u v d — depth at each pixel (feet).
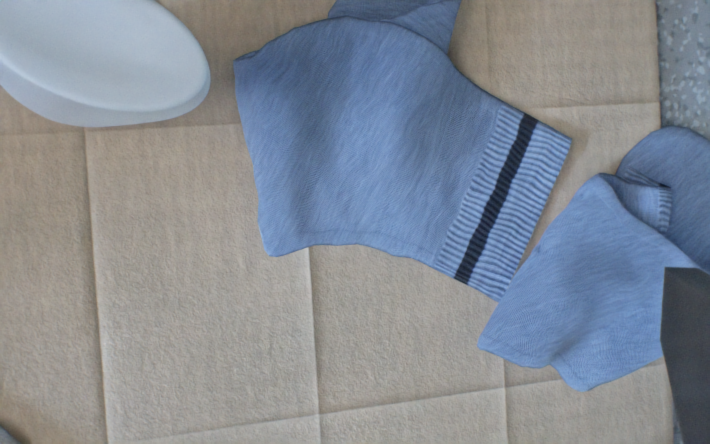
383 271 1.236
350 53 1.165
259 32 1.177
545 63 1.294
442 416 1.268
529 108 1.289
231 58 1.168
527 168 1.283
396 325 1.244
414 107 1.187
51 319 1.116
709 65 1.390
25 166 1.102
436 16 1.189
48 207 1.111
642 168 1.336
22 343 1.108
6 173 1.096
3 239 1.098
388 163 1.186
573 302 1.239
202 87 0.719
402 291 1.245
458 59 1.256
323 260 1.212
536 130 1.285
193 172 1.159
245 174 1.178
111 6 0.695
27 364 1.110
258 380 1.192
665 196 1.319
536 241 1.300
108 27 0.699
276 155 1.140
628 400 1.352
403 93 1.179
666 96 1.370
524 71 1.285
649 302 1.303
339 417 1.225
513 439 1.300
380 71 1.178
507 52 1.277
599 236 1.282
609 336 1.300
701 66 1.386
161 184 1.148
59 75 0.685
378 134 1.178
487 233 1.269
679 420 0.429
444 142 1.228
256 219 1.184
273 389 1.198
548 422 1.315
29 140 1.102
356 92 1.180
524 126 1.280
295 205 1.167
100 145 1.126
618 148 1.332
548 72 1.296
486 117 1.261
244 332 1.185
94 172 1.125
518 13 1.279
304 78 1.136
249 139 1.147
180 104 0.714
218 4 1.161
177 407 1.164
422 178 1.215
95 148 1.124
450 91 1.231
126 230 1.138
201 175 1.162
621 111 1.331
